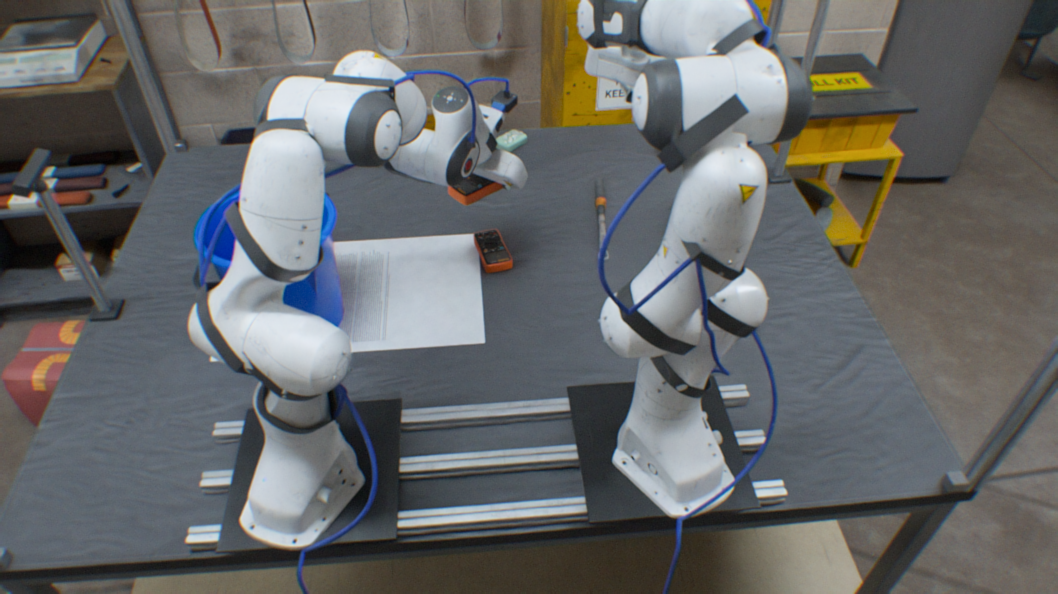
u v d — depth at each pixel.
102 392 1.469
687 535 1.814
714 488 1.249
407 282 1.702
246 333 1.015
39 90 2.063
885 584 1.569
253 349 1.010
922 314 2.693
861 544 2.039
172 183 1.996
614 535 1.303
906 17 2.763
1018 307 2.718
